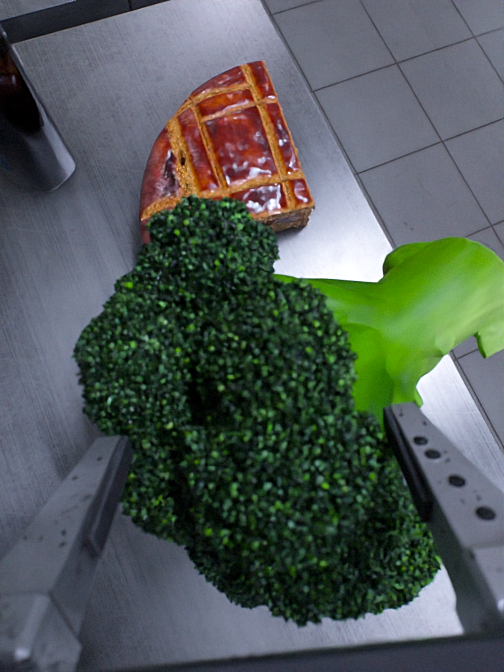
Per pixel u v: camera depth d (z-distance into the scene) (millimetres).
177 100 296
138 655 223
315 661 58
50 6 304
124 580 230
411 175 1282
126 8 328
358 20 1388
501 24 1438
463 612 79
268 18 318
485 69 1392
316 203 289
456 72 1379
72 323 257
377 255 285
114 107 291
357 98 1323
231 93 262
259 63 270
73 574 88
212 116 258
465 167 1305
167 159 249
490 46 1414
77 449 242
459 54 1395
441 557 91
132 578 231
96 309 260
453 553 84
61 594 83
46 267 263
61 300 260
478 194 1288
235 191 253
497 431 1137
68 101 289
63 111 287
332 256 282
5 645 70
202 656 226
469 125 1339
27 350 251
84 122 286
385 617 238
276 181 258
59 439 243
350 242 285
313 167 295
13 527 231
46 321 256
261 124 261
